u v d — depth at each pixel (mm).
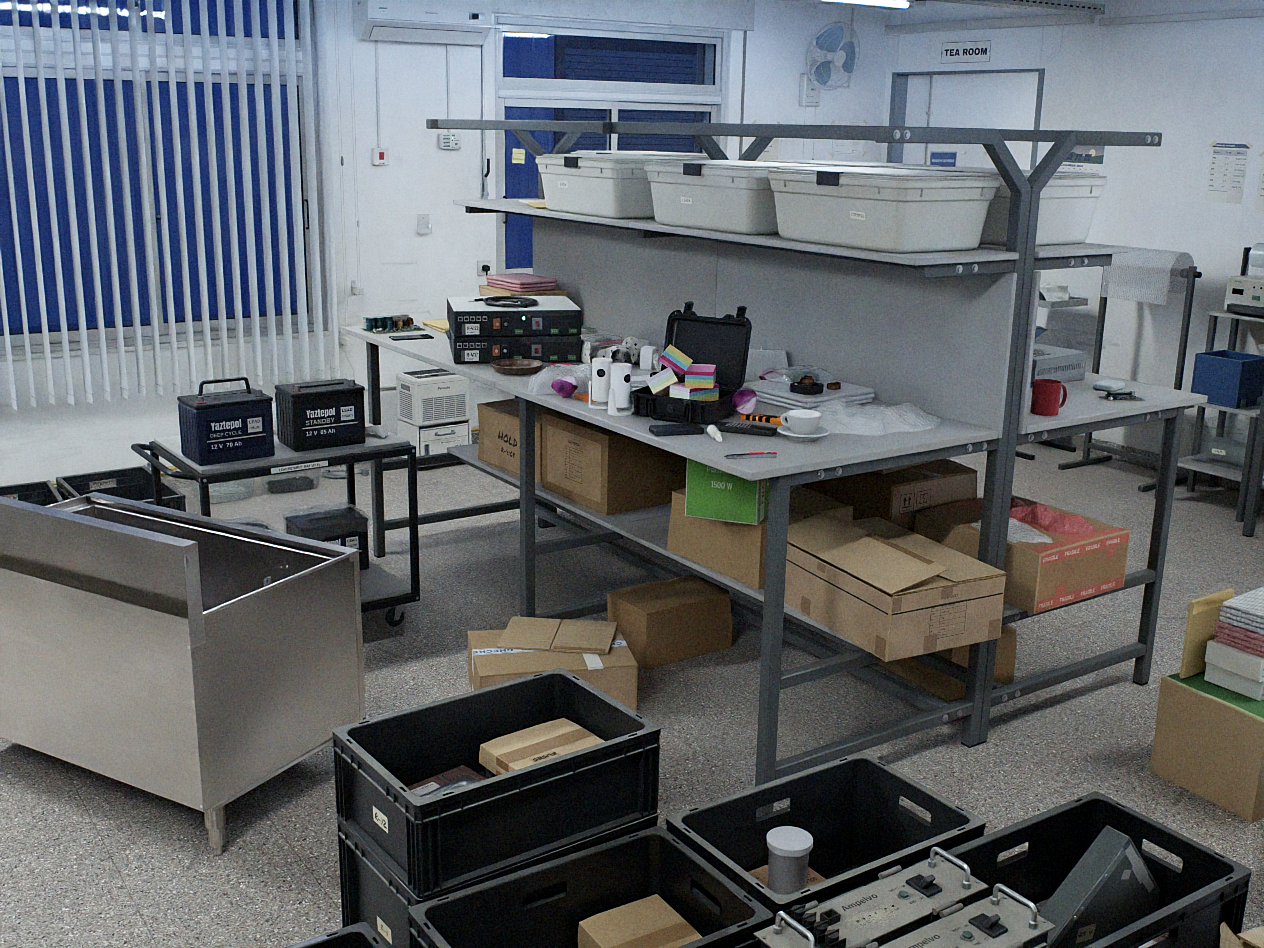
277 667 3333
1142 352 7190
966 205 3476
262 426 4324
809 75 7888
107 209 5971
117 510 3951
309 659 3438
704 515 3966
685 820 2886
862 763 3164
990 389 3638
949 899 2451
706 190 4013
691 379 3655
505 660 4073
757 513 3908
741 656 4564
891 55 8442
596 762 2751
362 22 6367
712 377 3646
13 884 3126
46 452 6110
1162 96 6882
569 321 4516
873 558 3615
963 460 7324
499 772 2882
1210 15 6581
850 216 3508
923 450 3476
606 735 2989
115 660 3215
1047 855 2936
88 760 3363
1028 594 3823
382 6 6334
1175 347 7017
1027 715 4140
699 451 3345
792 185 3670
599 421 3697
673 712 4119
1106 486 6840
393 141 6724
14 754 3763
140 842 3321
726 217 3965
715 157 4464
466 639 4669
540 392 4039
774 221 3932
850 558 3640
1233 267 6678
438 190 6926
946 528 4052
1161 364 7101
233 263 6353
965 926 2368
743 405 3700
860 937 2332
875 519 4047
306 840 3347
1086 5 6897
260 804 3518
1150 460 6917
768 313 4394
